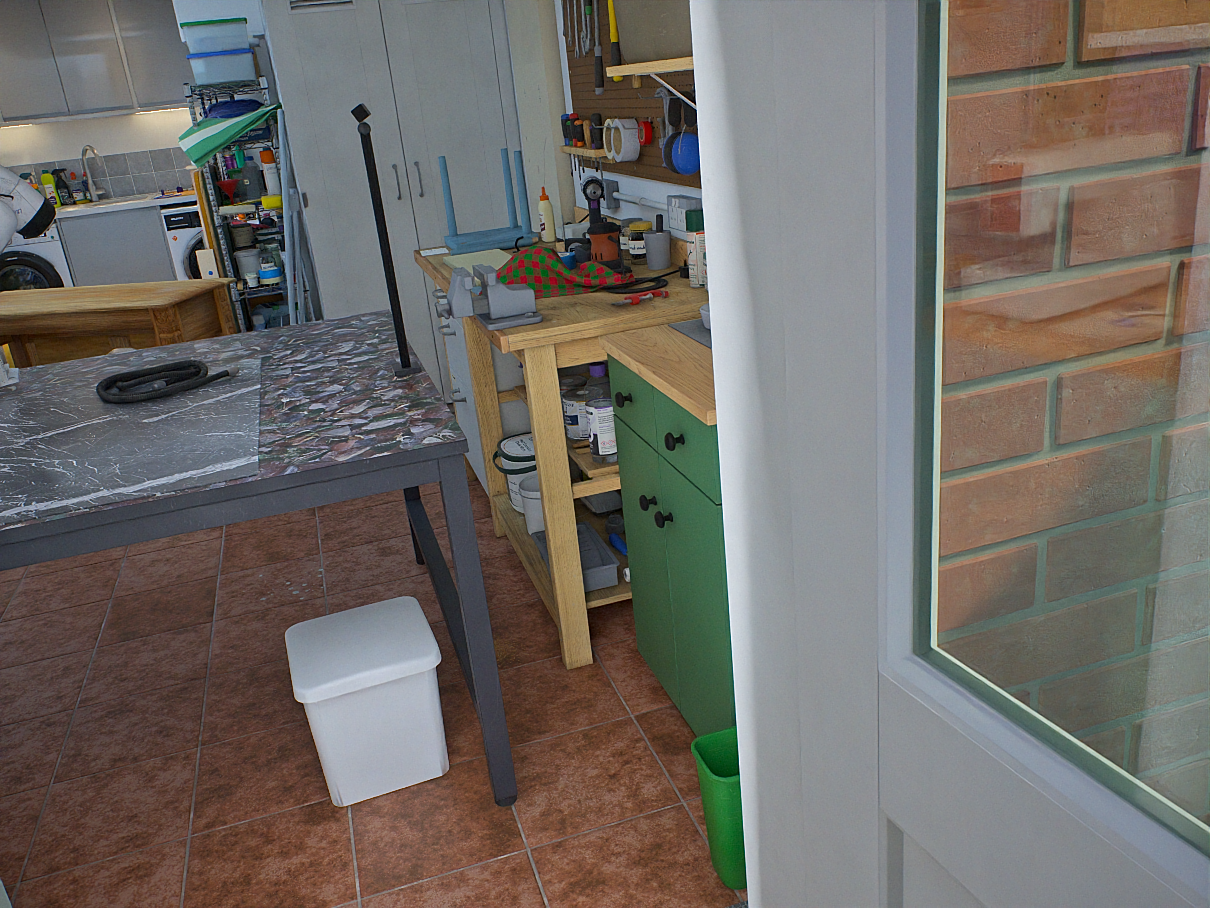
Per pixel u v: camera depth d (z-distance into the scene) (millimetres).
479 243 3374
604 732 2292
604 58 3001
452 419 1920
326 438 1890
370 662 2040
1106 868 547
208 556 3434
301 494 1757
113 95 6686
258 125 4656
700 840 1943
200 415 2112
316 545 3427
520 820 2047
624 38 1933
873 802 759
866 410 652
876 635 703
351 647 2086
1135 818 537
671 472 1931
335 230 4253
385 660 2045
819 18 605
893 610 689
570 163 3438
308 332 2790
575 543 2441
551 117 3589
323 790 2201
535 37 3568
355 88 4105
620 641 2651
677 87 2511
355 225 4271
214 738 2426
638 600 2363
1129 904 537
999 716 626
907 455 648
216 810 2174
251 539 3532
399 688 2087
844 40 589
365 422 1959
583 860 1925
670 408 1861
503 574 3082
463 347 3207
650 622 2298
